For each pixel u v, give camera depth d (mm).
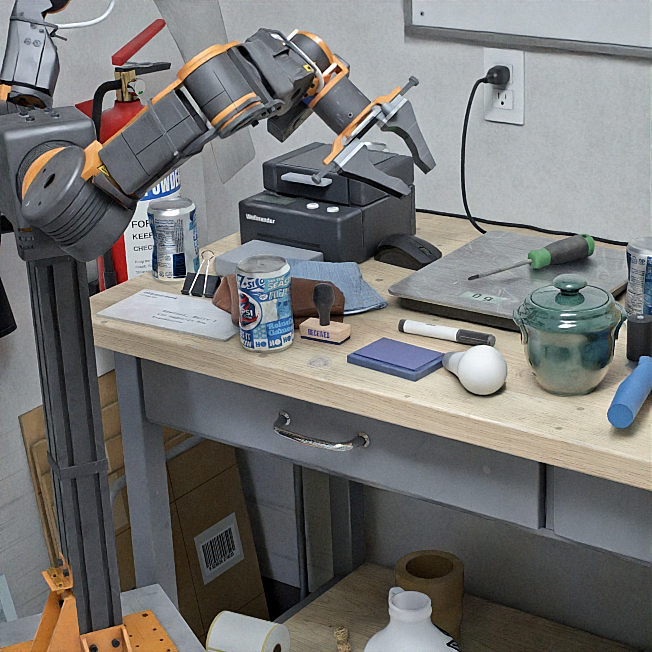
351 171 1930
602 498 1924
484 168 2581
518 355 2092
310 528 3070
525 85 2489
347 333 2160
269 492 3104
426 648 2396
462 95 2562
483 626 2719
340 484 2856
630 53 2351
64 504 2105
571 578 2741
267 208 2445
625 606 2693
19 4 2109
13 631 2340
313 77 1879
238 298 2248
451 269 2314
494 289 2232
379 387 2017
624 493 1904
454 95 2570
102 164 1805
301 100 1991
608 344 1940
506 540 2798
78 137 1937
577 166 2480
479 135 2567
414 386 2015
